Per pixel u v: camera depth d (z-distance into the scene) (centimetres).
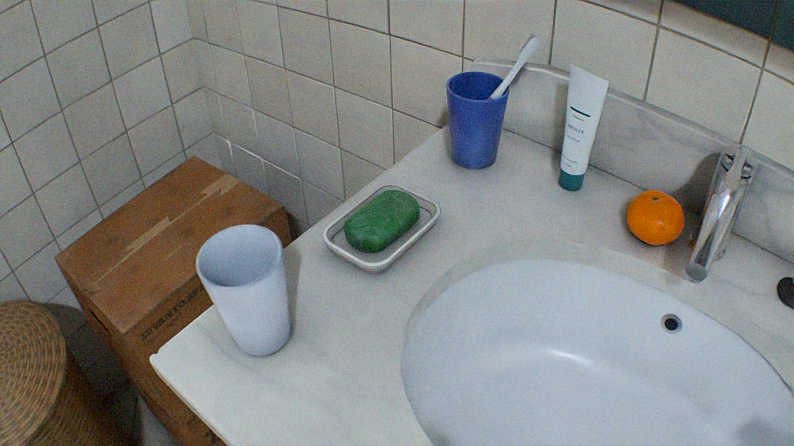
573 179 67.0
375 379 49.8
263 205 108.2
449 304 63.5
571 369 69.6
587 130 62.2
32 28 87.7
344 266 60.0
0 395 80.9
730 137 58.2
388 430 46.0
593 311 67.1
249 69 114.4
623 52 62.1
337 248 59.1
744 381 55.4
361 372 50.4
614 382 67.6
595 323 67.8
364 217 60.2
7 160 94.8
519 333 70.8
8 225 100.3
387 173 71.5
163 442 133.2
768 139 54.6
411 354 59.3
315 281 58.5
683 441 60.5
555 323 69.8
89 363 133.5
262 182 137.2
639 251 60.4
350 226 59.6
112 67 108.1
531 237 62.5
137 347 89.1
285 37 101.1
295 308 55.9
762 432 52.5
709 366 59.4
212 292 45.0
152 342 91.9
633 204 60.7
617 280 63.2
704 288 55.9
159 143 127.8
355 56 92.4
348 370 50.5
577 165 65.4
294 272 59.5
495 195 67.9
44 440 81.9
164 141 128.8
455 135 69.0
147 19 109.9
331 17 90.6
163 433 135.2
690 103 59.7
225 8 108.0
